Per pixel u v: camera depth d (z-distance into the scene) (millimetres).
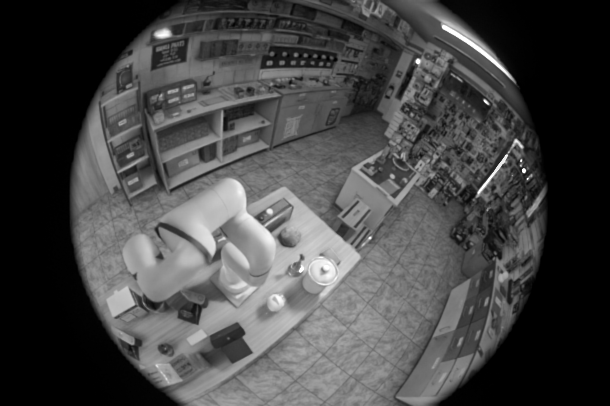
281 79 2514
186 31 1175
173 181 2029
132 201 1807
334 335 1563
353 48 3191
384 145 4028
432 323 1777
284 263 948
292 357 1361
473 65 1897
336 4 1519
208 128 2219
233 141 2449
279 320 769
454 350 1073
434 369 1072
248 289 805
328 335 1554
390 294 1944
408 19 1647
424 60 2738
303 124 3035
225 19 1354
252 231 449
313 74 3104
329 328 1599
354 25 2492
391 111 4823
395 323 1732
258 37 1932
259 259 449
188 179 2115
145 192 1939
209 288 773
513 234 1660
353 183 2178
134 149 1590
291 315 796
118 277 1256
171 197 2015
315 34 2220
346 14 1725
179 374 342
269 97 2167
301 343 1461
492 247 1925
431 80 2858
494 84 1882
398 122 3876
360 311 1762
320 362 1374
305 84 2665
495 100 2427
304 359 1369
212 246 340
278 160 2849
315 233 1102
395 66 4268
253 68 2273
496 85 1815
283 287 871
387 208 2012
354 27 2532
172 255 282
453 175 2992
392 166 2342
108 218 1552
